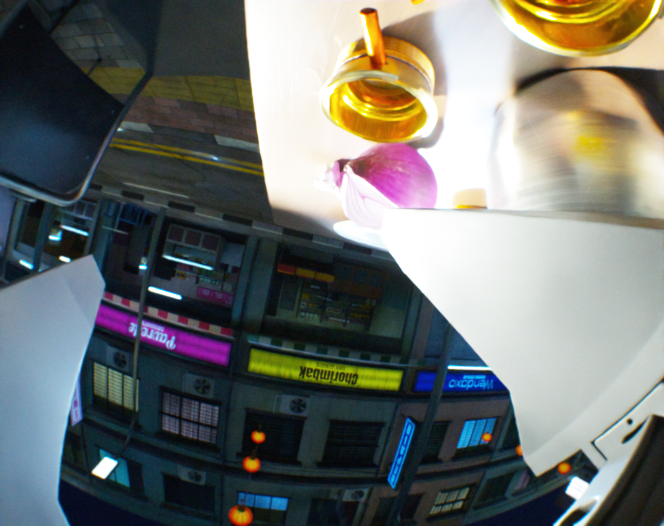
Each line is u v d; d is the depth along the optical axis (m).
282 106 0.166
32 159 0.269
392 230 0.077
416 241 0.067
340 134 0.192
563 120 0.077
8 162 0.215
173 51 0.399
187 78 1.099
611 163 0.064
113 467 2.876
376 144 0.178
